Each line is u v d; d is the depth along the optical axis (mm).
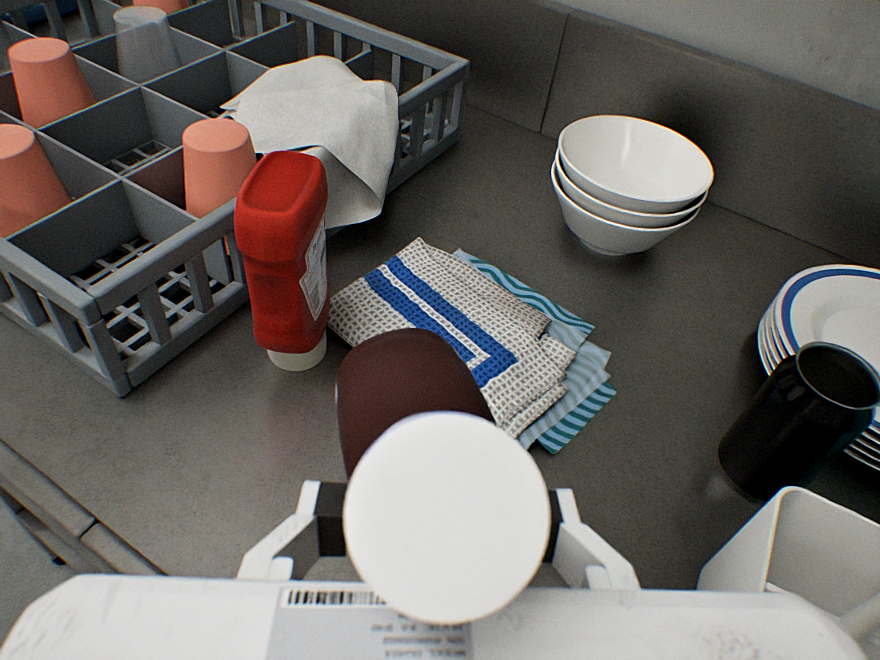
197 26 813
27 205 511
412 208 677
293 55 818
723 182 717
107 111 630
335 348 535
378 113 595
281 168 419
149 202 538
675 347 575
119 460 445
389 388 208
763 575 316
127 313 520
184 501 430
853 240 677
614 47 694
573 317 584
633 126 656
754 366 568
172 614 147
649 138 655
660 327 590
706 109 680
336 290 582
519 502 123
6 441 446
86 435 456
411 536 121
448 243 643
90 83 696
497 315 540
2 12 719
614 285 624
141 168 554
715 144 697
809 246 702
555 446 485
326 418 486
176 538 412
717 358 570
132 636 142
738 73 642
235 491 438
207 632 144
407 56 735
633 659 143
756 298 632
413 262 577
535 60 753
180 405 481
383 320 524
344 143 567
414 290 549
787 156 663
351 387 217
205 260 544
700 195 574
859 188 643
